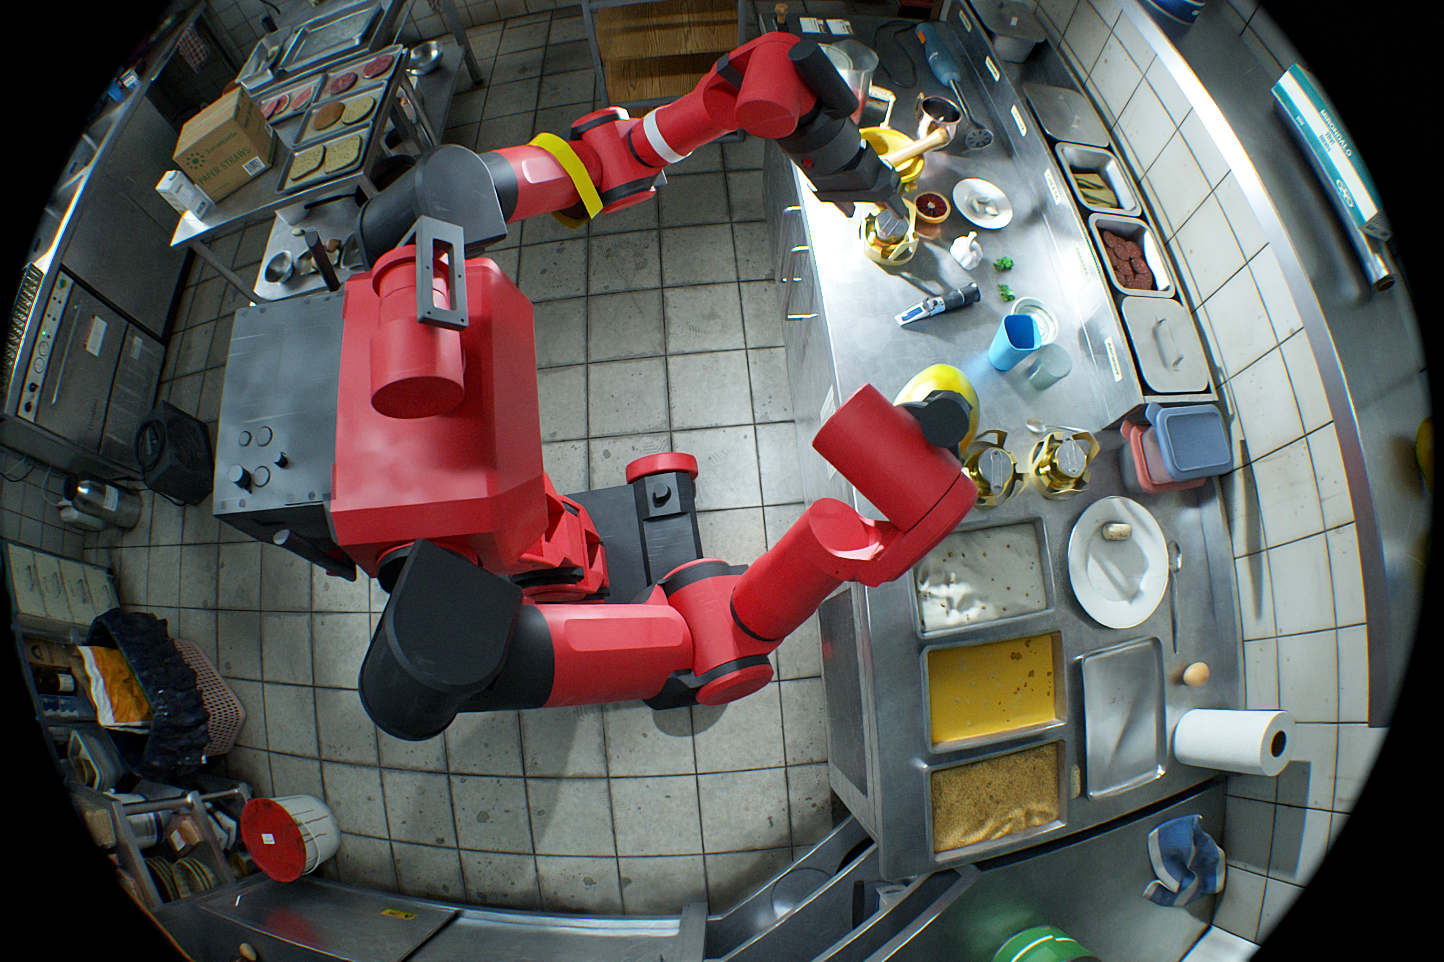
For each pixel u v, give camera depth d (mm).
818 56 532
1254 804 698
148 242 1830
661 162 732
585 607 549
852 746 1223
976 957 749
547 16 2549
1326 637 597
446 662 409
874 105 1175
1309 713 609
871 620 908
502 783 1670
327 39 1359
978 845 784
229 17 1904
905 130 1155
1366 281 427
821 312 1069
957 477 476
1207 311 870
